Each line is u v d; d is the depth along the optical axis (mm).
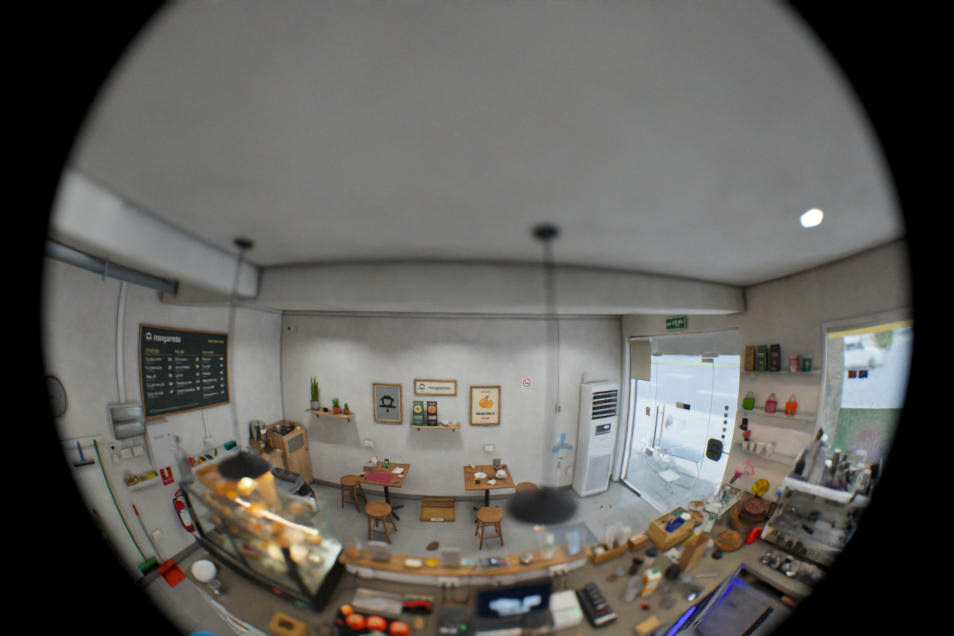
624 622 363
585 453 2860
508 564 886
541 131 381
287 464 2251
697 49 113
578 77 247
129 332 555
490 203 662
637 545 906
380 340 3154
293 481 1521
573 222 749
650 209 598
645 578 555
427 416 2938
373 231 818
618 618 406
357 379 3054
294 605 371
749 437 1051
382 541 1862
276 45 127
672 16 85
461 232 858
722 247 738
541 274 1190
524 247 993
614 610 471
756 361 1156
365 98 286
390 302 1117
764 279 1048
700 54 118
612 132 350
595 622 417
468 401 3133
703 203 491
